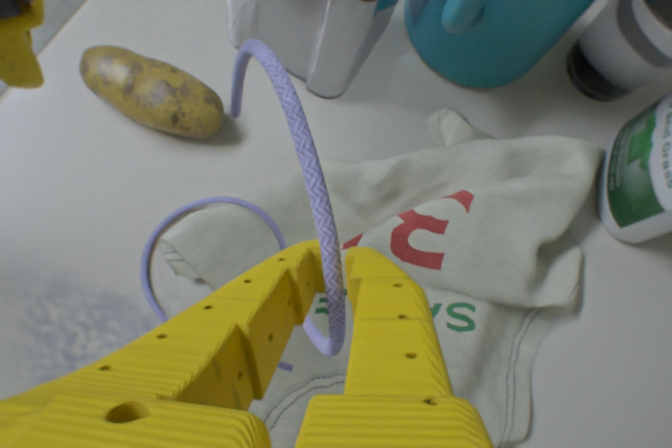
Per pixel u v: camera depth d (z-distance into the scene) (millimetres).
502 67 401
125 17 401
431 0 383
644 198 371
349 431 51
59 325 336
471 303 359
